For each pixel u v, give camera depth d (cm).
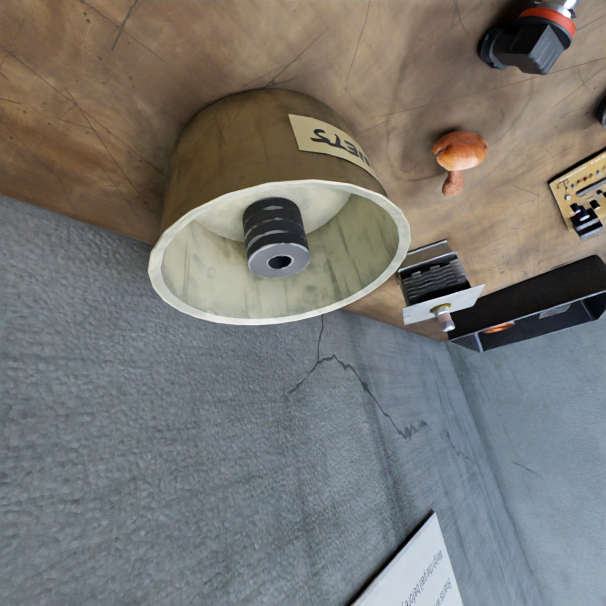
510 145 25.3
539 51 15.2
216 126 16.3
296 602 26.0
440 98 20.2
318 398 39.2
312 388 39.1
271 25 14.9
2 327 18.2
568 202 34.3
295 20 14.9
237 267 28.5
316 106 17.7
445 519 54.0
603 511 75.5
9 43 13.7
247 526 25.3
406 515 44.7
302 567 27.8
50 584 15.8
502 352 95.4
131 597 18.0
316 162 14.6
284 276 27.9
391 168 25.1
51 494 17.1
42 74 14.9
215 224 26.7
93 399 20.4
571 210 36.1
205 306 24.4
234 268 28.2
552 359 87.2
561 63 19.5
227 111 16.5
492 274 52.2
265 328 36.5
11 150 18.0
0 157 18.2
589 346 82.7
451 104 20.7
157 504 20.9
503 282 57.2
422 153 24.2
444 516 54.1
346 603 30.1
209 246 26.7
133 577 18.5
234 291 27.4
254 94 16.9
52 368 19.3
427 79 18.8
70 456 18.4
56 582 16.0
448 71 18.6
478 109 21.5
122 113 17.3
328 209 27.7
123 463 20.3
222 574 22.4
